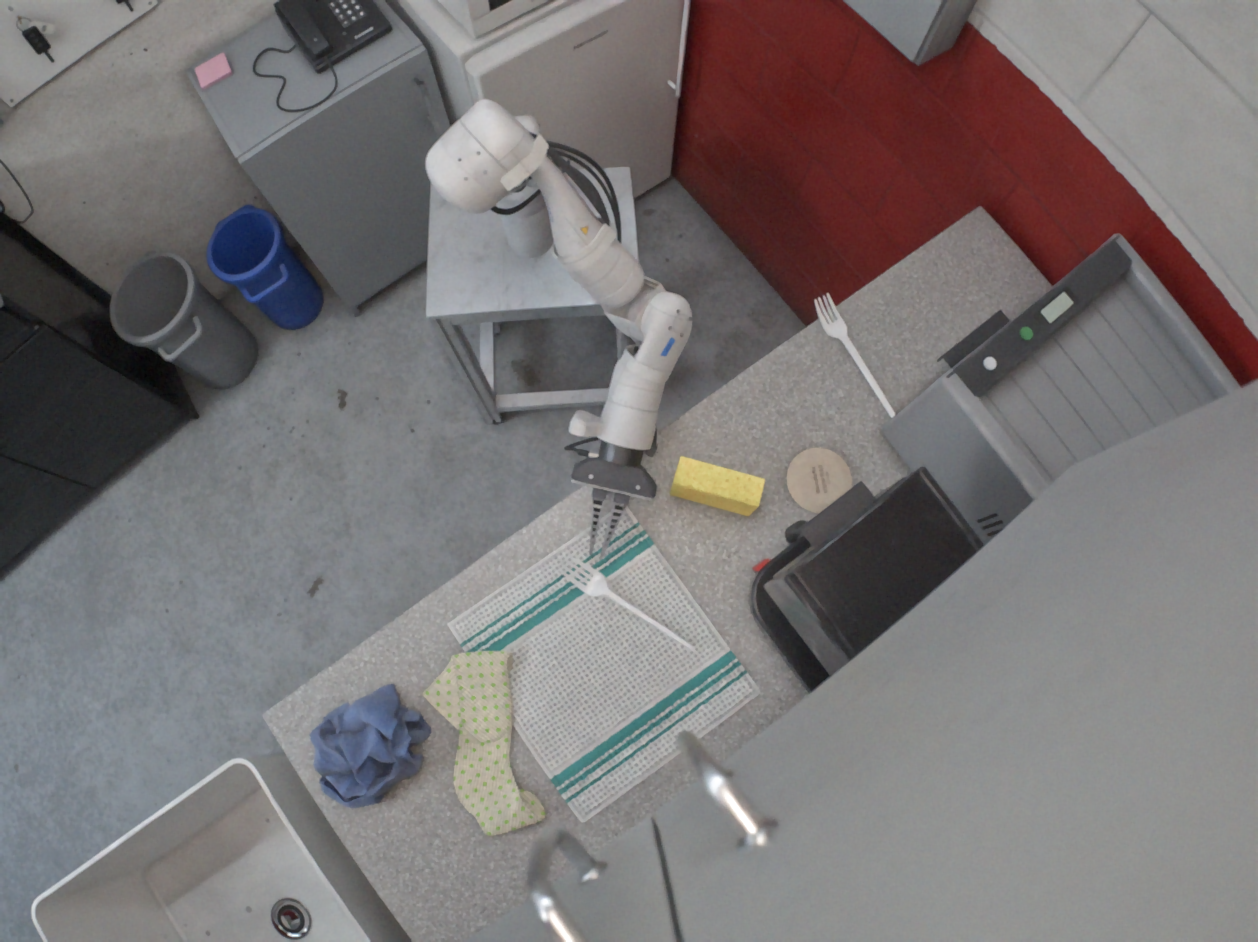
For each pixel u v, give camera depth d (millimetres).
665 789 987
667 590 1047
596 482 990
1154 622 209
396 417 2060
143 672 1891
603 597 1045
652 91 1738
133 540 1978
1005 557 428
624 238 1396
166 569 1959
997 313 1076
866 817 243
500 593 1046
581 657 1026
